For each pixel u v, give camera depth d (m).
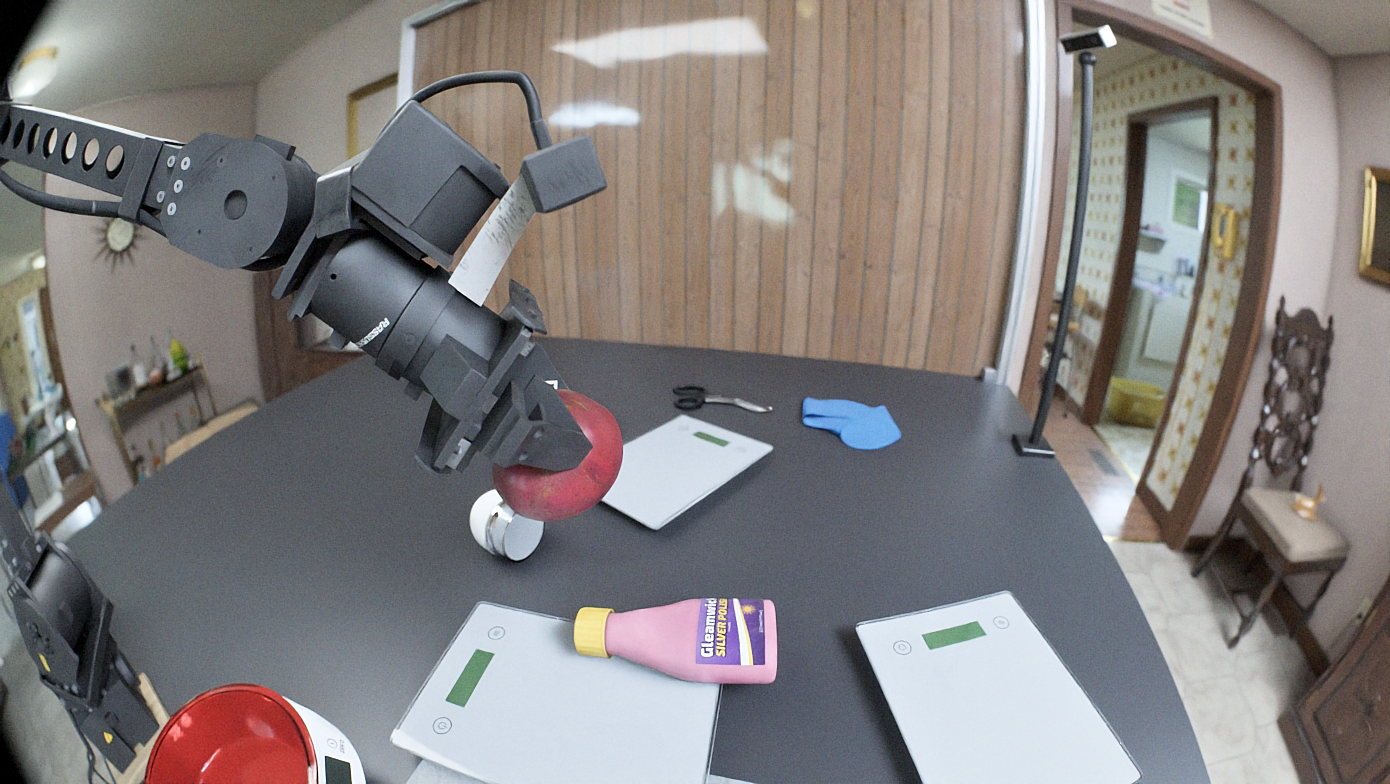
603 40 0.891
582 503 0.268
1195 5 0.834
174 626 0.260
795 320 1.076
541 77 0.949
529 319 0.210
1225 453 1.470
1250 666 1.022
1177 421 1.842
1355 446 0.897
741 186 0.981
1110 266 2.588
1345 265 0.914
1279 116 0.872
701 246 1.052
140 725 0.126
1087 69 0.476
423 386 0.224
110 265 0.994
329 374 0.974
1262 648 1.069
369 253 0.186
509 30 0.905
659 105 0.938
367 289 0.186
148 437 1.426
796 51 0.838
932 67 0.794
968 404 0.890
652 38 0.874
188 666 0.231
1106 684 0.324
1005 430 0.791
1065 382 3.062
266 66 1.515
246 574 0.371
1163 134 3.133
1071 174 3.096
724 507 0.585
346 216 0.162
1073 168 3.047
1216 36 0.859
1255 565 1.394
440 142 0.178
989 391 0.957
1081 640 0.376
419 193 0.182
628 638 0.335
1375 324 0.771
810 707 0.341
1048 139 1.252
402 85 0.975
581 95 0.955
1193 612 1.341
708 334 1.132
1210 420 1.521
